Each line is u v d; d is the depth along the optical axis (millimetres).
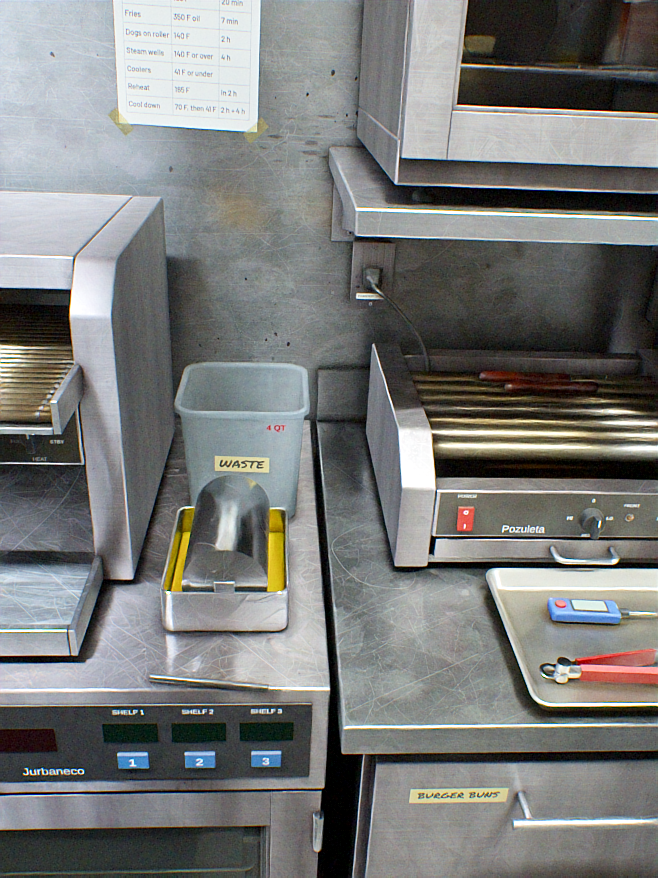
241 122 1236
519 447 1042
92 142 1240
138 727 861
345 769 1092
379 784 858
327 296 1373
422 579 1037
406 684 865
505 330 1419
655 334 1437
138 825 942
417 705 838
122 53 1184
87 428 889
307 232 1321
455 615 974
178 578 981
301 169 1274
